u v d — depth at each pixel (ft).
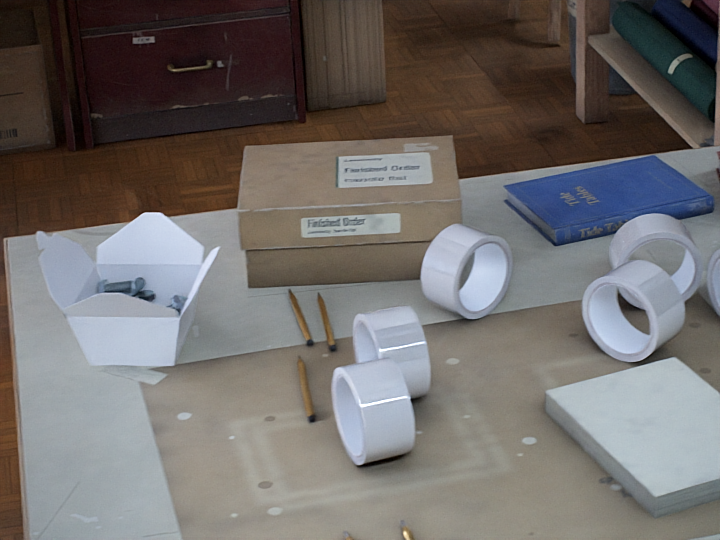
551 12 16.283
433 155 7.022
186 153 14.586
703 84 12.627
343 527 5.367
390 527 5.355
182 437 5.869
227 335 6.483
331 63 15.118
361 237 6.702
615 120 14.760
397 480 5.579
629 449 5.530
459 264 6.329
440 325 6.465
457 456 5.685
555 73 15.800
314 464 5.684
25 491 5.638
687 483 5.349
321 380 6.155
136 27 14.456
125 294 6.473
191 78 14.717
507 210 7.318
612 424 5.666
